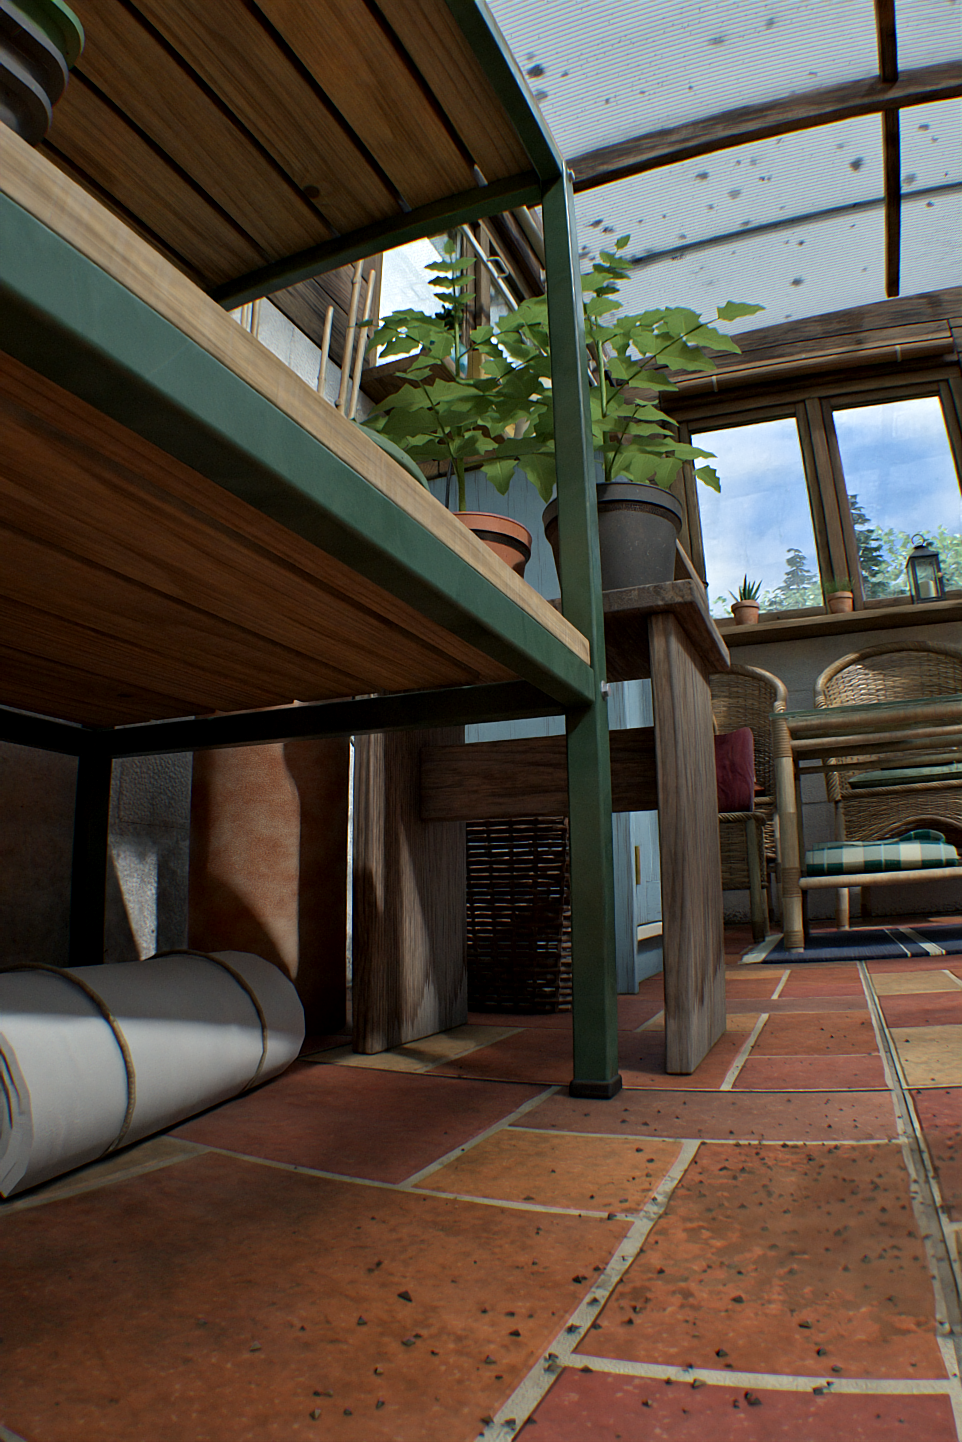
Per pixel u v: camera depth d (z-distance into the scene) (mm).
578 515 583
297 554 360
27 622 435
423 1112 467
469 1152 389
